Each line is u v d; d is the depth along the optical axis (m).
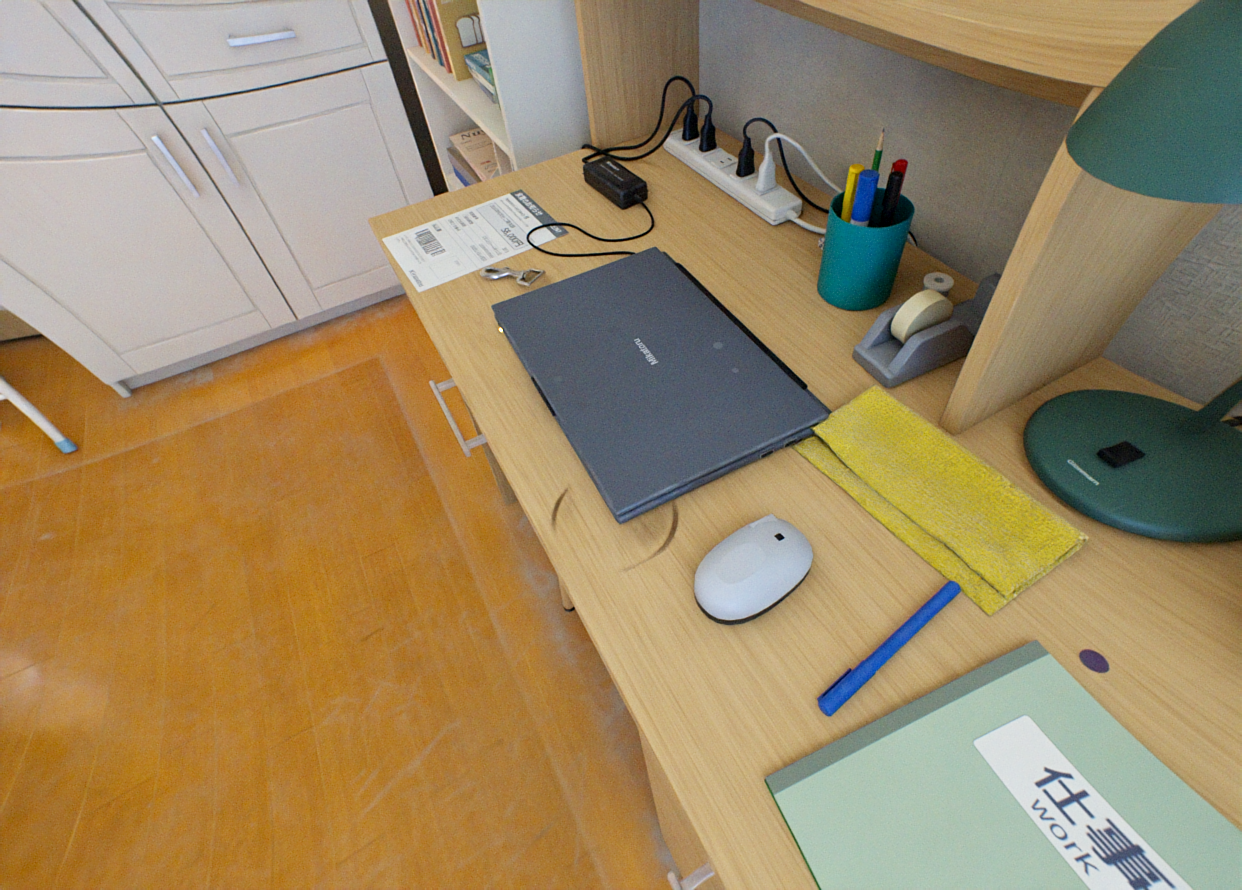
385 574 1.349
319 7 1.448
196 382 1.816
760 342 0.639
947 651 0.442
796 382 0.599
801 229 0.802
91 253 1.545
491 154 1.507
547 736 1.108
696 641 0.460
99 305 1.615
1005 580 0.464
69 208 1.484
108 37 1.376
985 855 0.364
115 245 1.552
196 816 1.085
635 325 0.669
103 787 1.137
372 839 1.030
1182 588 0.463
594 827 1.013
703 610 0.466
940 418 0.580
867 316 0.681
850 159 0.831
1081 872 0.361
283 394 1.753
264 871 1.024
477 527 1.407
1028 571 0.469
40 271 1.536
